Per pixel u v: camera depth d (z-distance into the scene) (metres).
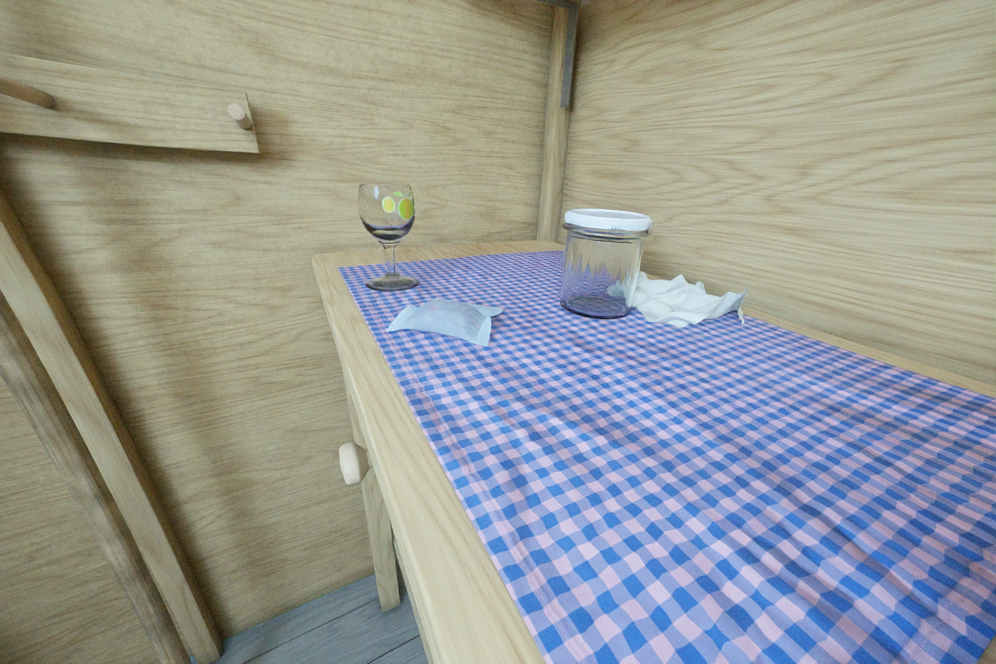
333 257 0.579
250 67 0.512
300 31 0.521
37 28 0.429
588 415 0.237
